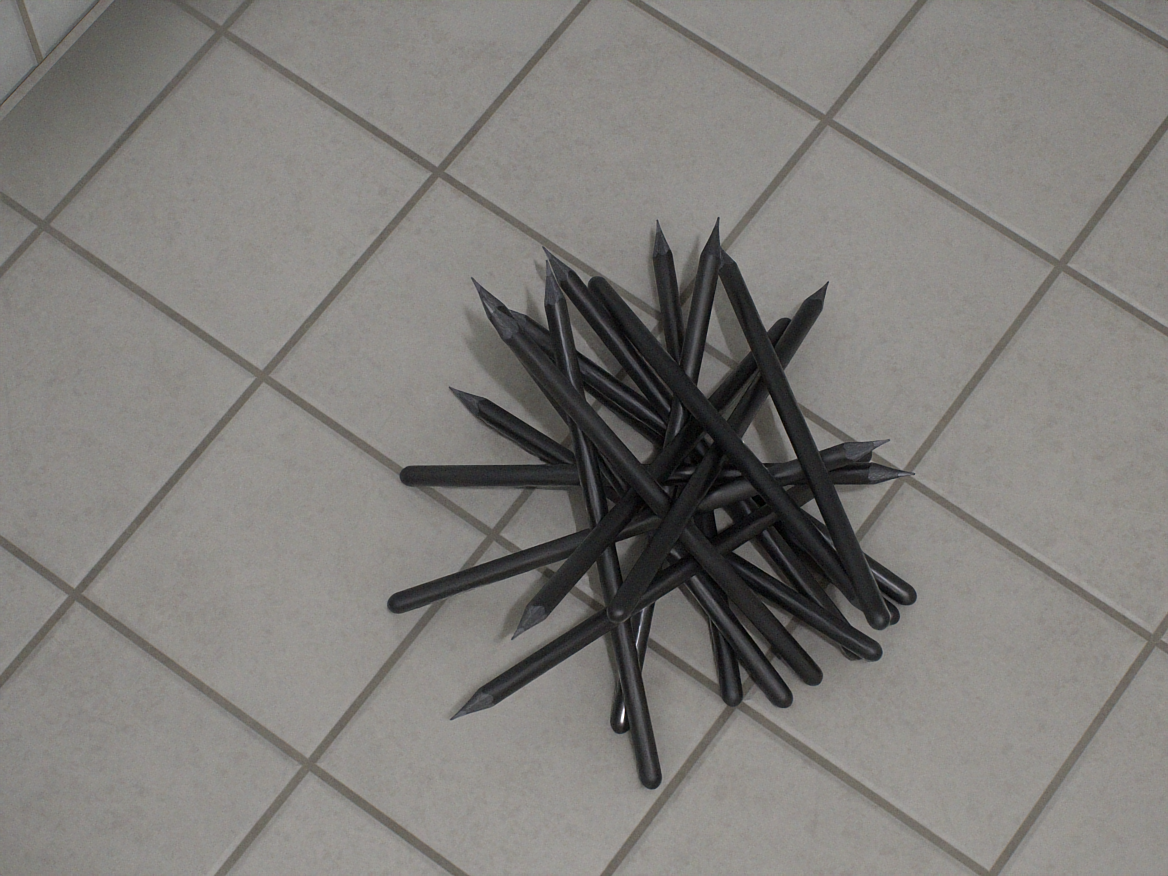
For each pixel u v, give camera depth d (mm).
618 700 910
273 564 938
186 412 961
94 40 1020
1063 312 976
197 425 959
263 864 897
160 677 922
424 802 905
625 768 909
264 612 931
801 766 910
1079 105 1009
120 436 957
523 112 1008
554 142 1003
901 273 982
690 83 1013
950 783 907
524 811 904
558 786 907
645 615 912
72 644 927
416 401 962
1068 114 1008
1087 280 981
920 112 1008
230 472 952
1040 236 988
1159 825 902
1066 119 1007
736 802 905
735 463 893
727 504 898
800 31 1022
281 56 1018
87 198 994
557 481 921
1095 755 911
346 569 937
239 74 1015
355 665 924
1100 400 962
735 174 998
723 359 969
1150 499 947
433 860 897
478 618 930
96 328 974
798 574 917
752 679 922
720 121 1007
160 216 991
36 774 909
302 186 996
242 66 1016
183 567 938
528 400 962
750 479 887
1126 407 961
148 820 903
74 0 1011
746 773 909
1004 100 1010
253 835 901
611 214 992
